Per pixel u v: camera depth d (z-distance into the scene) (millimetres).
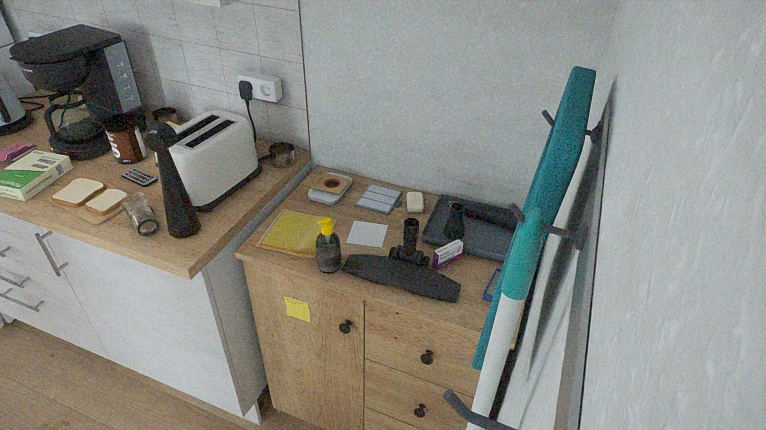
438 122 1414
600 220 412
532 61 1217
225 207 1403
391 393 1459
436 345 1248
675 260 184
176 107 1776
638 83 411
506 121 1333
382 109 1460
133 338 1673
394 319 1252
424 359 1248
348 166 1637
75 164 1555
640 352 196
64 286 1644
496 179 1449
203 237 1300
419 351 1289
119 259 1391
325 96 1511
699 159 189
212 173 1339
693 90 226
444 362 1275
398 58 1348
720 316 132
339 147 1605
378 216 1468
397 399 1466
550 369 473
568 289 508
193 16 1518
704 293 148
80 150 1548
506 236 1407
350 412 1623
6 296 1798
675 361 156
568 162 480
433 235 1402
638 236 256
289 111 1589
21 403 1893
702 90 211
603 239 369
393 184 1600
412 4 1249
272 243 1346
